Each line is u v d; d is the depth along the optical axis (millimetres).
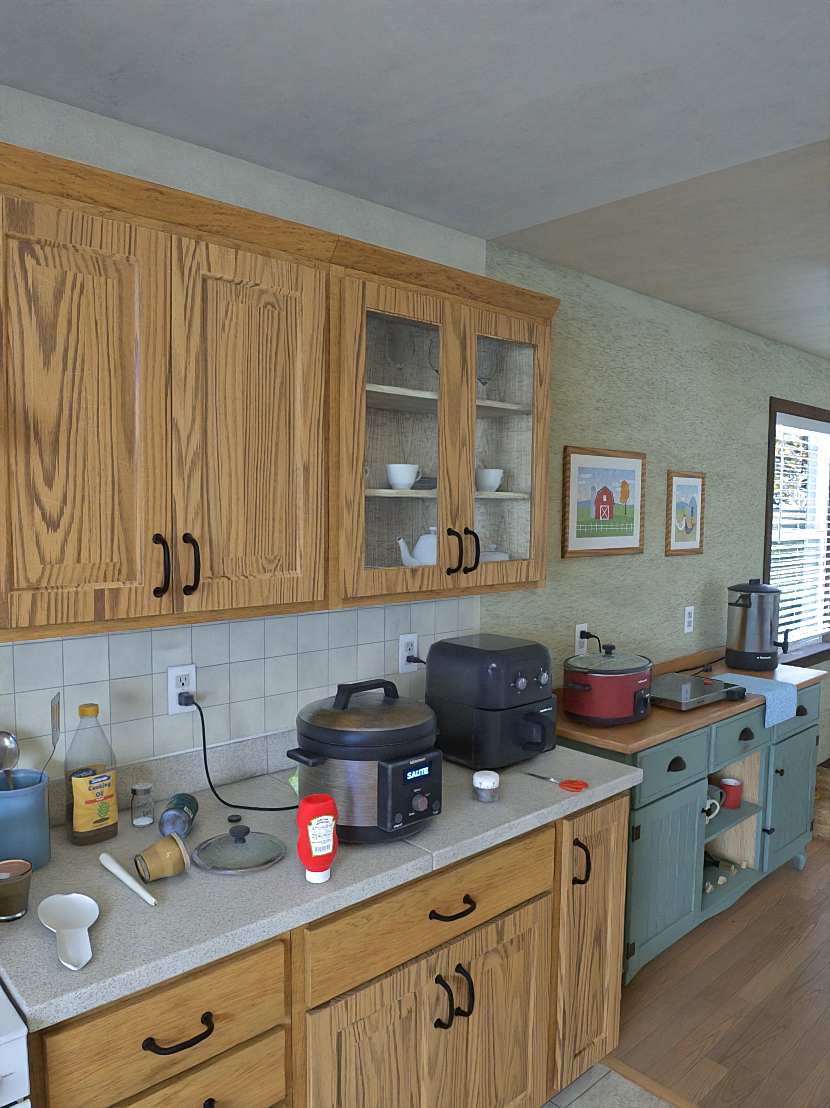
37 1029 1077
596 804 2031
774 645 3428
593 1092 2145
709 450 3540
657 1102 2104
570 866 1936
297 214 2022
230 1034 1306
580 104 1617
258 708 2024
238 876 1478
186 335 1496
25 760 1644
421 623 2392
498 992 1780
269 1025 1359
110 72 1500
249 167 1921
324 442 1751
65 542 1370
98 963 1184
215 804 1831
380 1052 1543
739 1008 2513
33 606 1339
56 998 1096
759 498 3912
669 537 3315
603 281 2927
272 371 1629
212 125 1726
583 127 1719
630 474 3099
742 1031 2398
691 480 3422
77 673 1709
